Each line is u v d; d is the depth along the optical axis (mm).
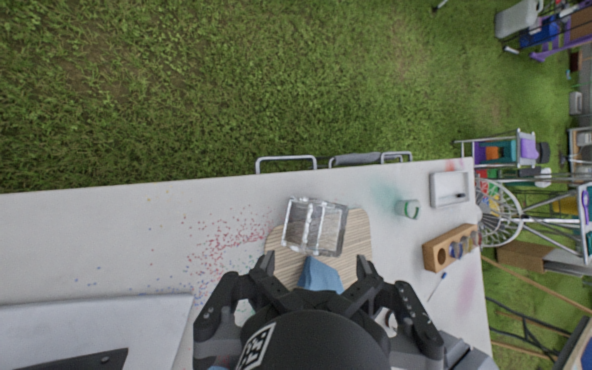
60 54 783
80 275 228
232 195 305
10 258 208
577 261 2294
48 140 765
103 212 236
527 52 3283
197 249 281
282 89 1198
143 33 901
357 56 1538
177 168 946
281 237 339
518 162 1838
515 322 2872
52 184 754
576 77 4520
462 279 647
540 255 2434
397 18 1776
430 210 572
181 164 932
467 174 656
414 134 1855
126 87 867
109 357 227
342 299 148
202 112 1002
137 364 242
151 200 257
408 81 1844
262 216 327
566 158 4111
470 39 2407
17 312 203
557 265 2387
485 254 2482
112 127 830
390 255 483
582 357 1257
